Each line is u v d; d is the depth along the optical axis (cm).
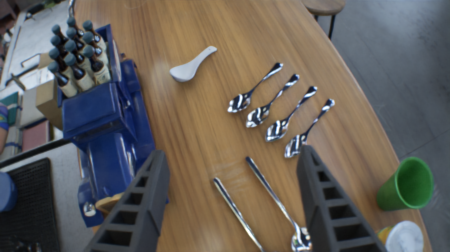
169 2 69.0
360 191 45.4
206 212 45.6
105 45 45.8
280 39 61.2
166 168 11.7
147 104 55.2
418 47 197.8
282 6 66.5
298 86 55.5
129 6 69.7
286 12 65.4
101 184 39.2
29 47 109.1
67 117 39.1
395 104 173.4
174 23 65.1
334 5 110.9
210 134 51.7
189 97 55.4
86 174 45.8
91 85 42.8
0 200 57.1
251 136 51.2
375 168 47.0
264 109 53.1
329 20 210.2
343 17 212.1
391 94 177.1
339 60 58.2
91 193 41.0
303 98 53.7
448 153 153.9
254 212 45.2
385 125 166.7
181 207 46.1
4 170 67.0
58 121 84.0
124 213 9.0
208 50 59.0
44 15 120.7
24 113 88.7
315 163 10.6
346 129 50.9
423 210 139.1
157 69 58.9
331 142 49.9
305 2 111.7
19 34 116.6
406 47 197.4
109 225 8.4
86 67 42.9
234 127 52.1
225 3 67.6
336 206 8.6
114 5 70.6
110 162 40.6
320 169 10.0
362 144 49.3
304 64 57.9
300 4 66.8
